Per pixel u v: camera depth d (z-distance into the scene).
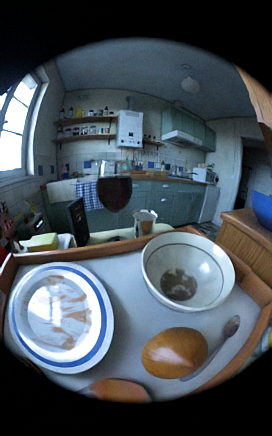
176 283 0.148
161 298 0.077
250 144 1.362
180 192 1.471
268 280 0.099
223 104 0.618
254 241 0.173
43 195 0.855
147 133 1.411
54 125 0.755
